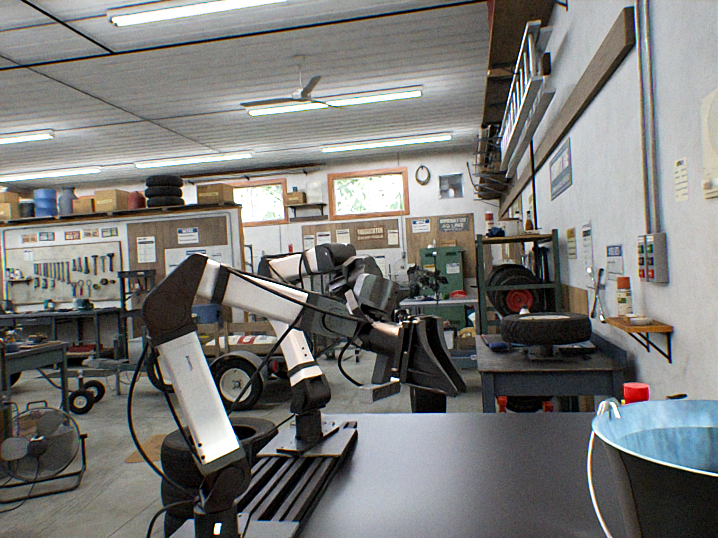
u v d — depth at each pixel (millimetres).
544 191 4732
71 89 6711
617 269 2532
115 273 9394
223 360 5722
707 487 561
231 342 6190
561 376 2393
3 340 4291
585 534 921
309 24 5290
